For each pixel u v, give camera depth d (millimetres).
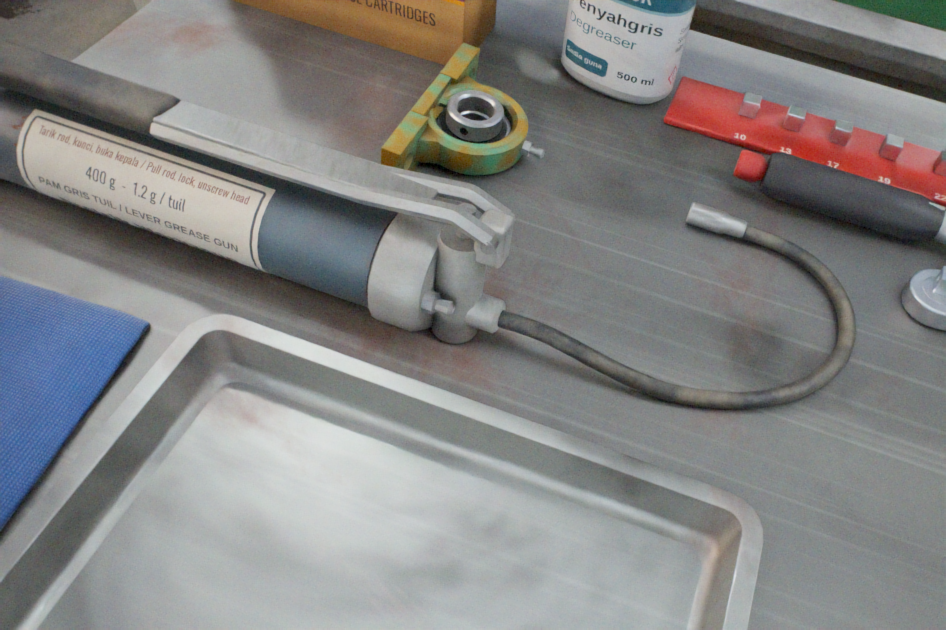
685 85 633
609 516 404
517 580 378
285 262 436
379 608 363
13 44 452
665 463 428
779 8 734
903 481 438
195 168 439
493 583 376
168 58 591
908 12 598
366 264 422
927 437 458
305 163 416
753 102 606
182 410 408
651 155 584
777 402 453
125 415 377
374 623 359
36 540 339
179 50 598
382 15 609
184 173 438
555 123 595
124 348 427
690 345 480
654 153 586
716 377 467
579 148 580
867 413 464
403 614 363
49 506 347
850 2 606
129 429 376
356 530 385
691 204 536
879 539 415
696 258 525
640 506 401
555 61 643
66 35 1973
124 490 381
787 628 381
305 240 427
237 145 419
